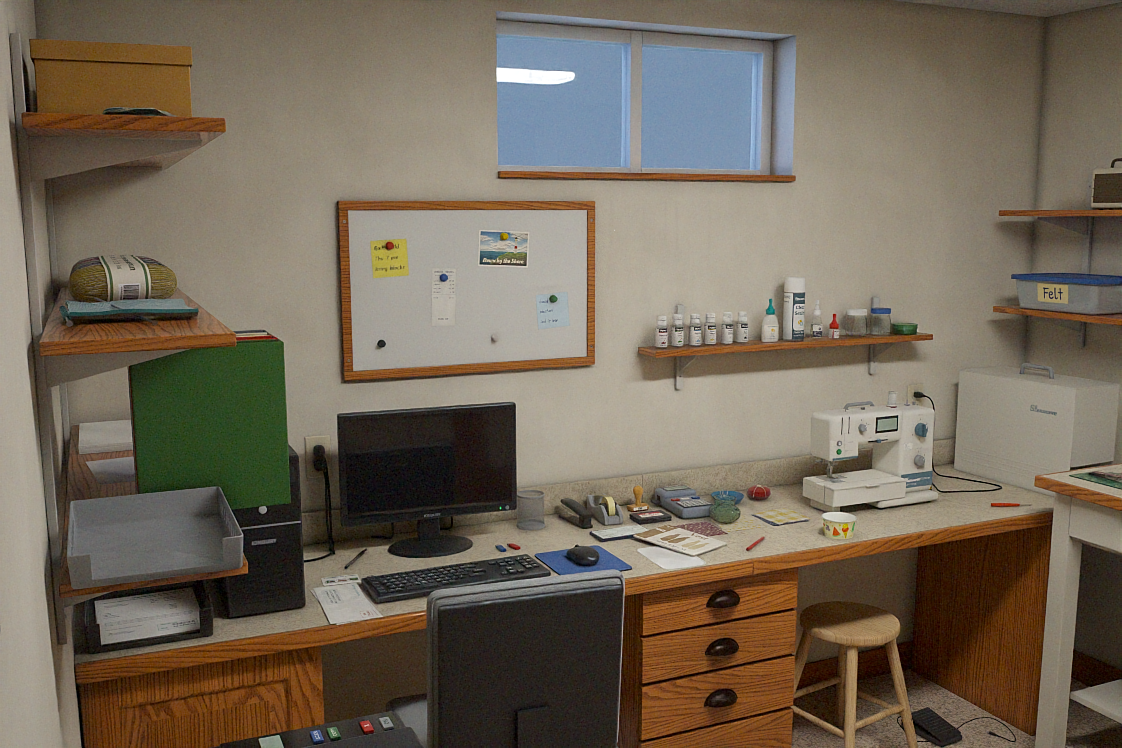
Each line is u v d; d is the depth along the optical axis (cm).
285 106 269.0
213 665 222.6
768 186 331.2
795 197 335.9
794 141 332.8
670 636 268.9
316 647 231.3
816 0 328.7
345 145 276.5
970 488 342.8
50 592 152.5
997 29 359.8
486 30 287.4
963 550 355.5
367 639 298.6
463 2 283.7
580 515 300.8
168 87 172.9
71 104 167.7
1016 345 384.3
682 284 323.6
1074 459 326.5
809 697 362.0
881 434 317.9
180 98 173.8
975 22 355.5
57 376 154.9
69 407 258.4
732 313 332.5
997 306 363.5
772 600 280.6
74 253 254.0
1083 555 368.9
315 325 280.0
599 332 314.5
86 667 209.2
